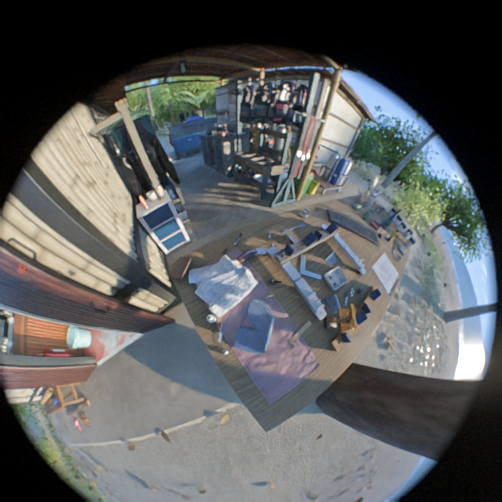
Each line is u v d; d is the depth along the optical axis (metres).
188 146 2.618
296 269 0.504
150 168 0.749
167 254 1.465
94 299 0.383
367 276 0.506
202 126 2.337
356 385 0.663
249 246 0.535
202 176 2.119
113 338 1.139
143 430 0.826
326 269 0.509
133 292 0.711
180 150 2.623
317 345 0.416
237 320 0.443
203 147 1.886
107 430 0.722
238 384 0.380
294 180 1.689
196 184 1.999
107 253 0.395
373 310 0.453
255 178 1.654
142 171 0.795
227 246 0.534
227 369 0.395
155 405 0.950
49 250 0.167
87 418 0.706
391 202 2.562
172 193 1.540
